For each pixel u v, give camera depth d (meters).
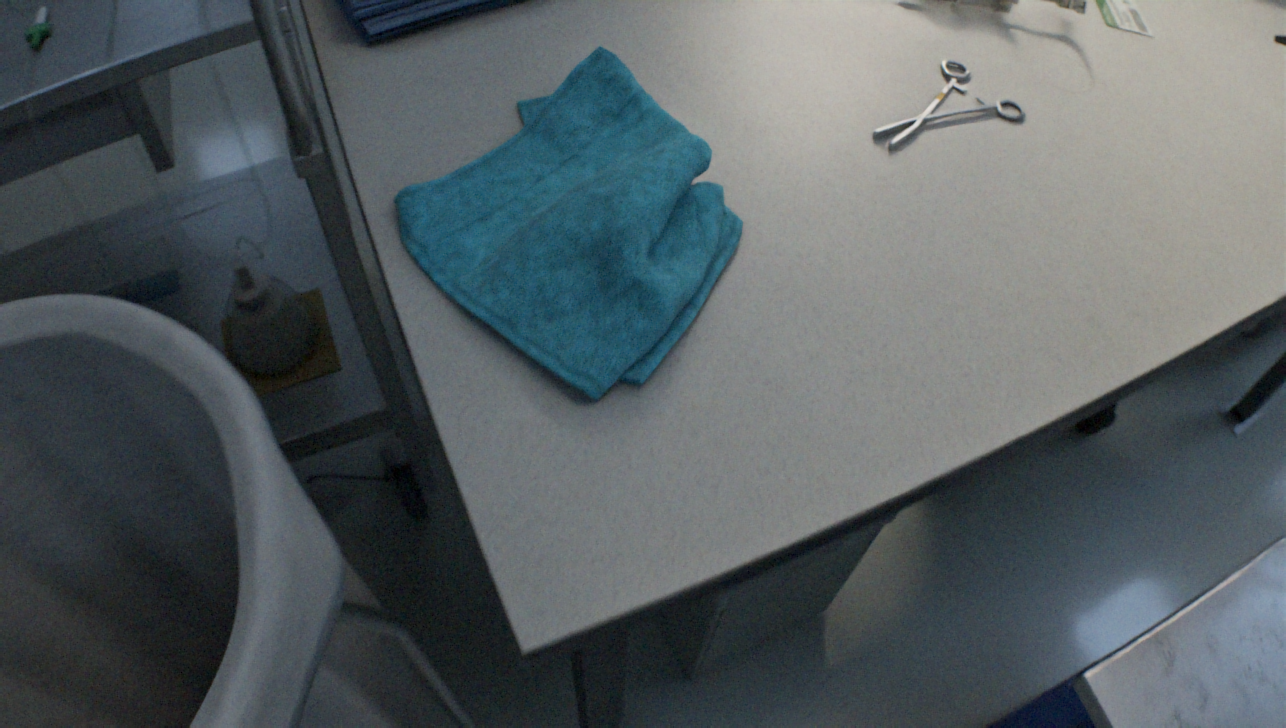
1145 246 0.543
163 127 0.605
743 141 0.586
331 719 0.472
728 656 1.069
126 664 0.728
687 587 0.401
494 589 0.402
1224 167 0.603
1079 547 1.207
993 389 0.470
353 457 1.277
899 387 0.469
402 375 1.366
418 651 0.549
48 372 0.474
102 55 0.505
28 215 1.580
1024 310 0.505
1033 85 0.646
